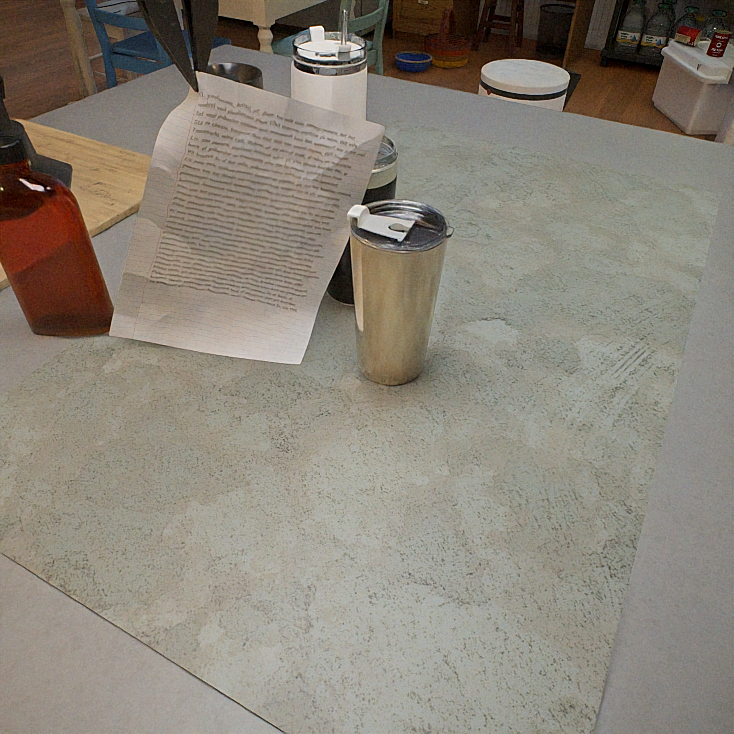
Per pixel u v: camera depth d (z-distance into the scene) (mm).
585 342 710
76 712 413
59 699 418
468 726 410
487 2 4205
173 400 625
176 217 579
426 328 611
